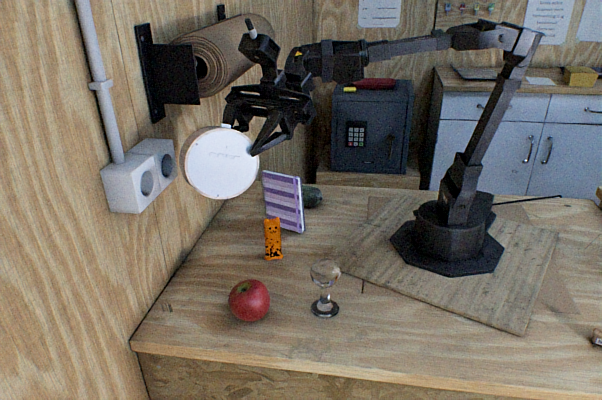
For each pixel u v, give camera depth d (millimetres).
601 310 766
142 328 748
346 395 718
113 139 623
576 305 779
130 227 710
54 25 513
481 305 770
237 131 648
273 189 985
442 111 2098
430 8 2288
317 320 756
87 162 593
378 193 1173
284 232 1008
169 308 790
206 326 749
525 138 2098
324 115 2654
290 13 1816
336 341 714
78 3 536
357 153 2282
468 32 690
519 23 2254
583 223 1021
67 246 565
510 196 1145
